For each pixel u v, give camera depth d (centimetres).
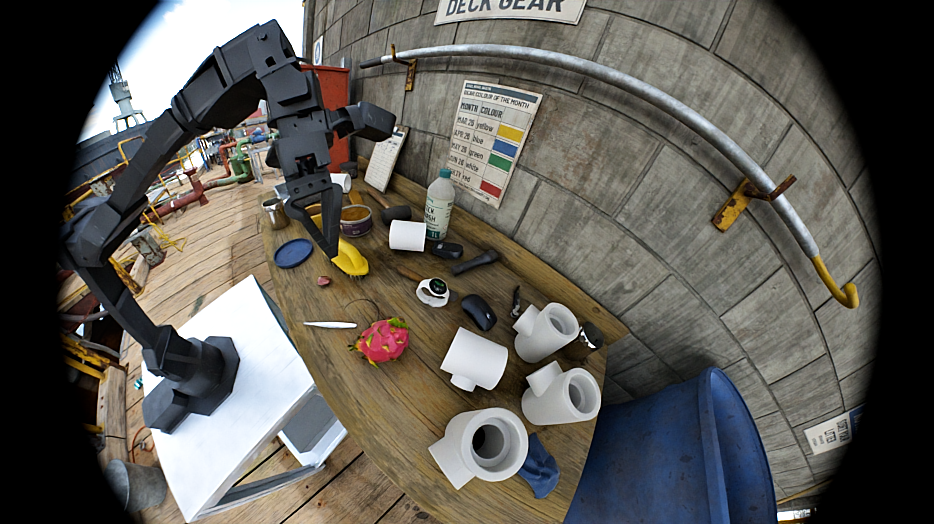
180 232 80.5
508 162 46.3
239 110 6.3
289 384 26.3
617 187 33.0
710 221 21.1
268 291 100.3
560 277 49.0
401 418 24.4
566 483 20.7
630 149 27.0
